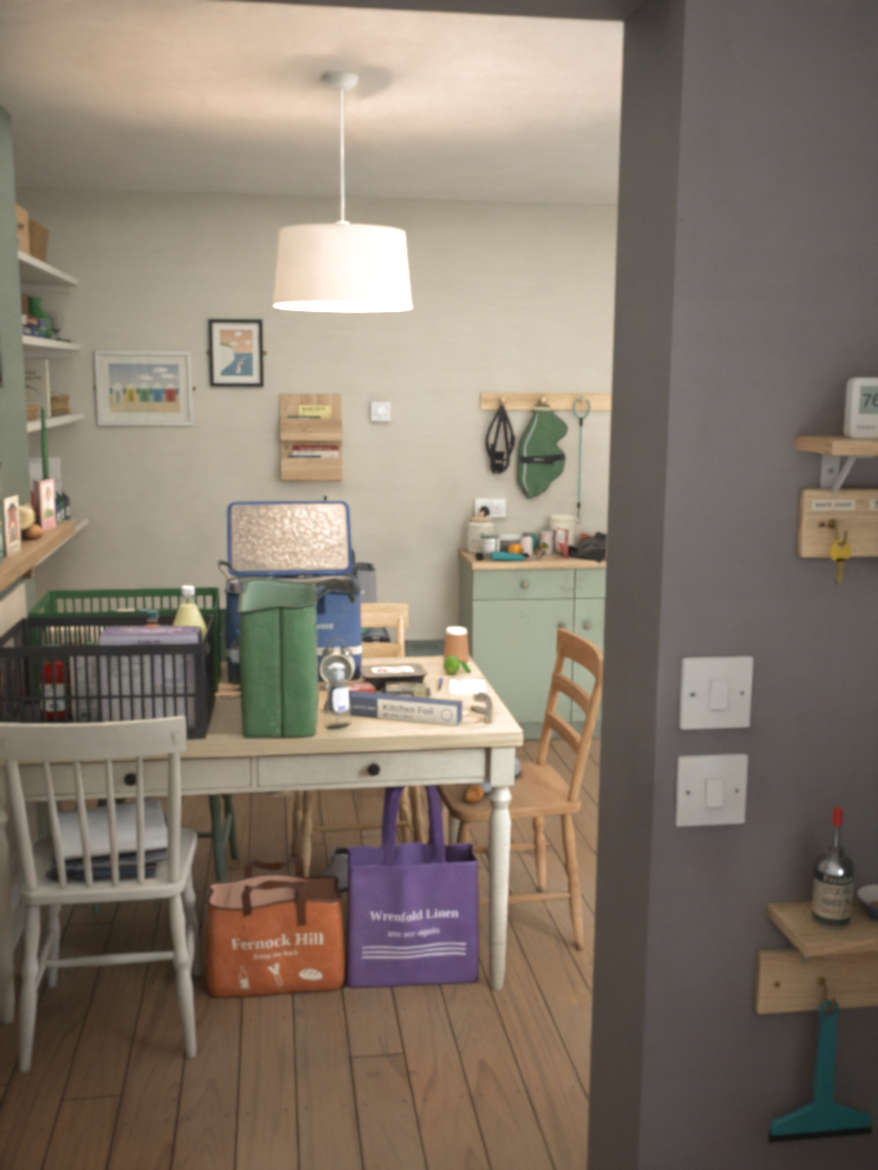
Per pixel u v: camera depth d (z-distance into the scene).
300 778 3.037
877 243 1.315
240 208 5.181
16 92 3.329
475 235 5.346
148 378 5.242
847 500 1.344
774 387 1.327
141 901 3.744
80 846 2.851
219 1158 2.520
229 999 3.162
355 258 3.032
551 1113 2.683
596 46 2.820
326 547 3.777
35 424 4.157
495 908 3.166
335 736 3.005
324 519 3.809
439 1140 2.585
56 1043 2.948
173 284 5.195
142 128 3.804
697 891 1.421
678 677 1.370
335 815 4.489
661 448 1.341
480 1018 3.078
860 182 1.301
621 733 1.515
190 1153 2.536
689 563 1.348
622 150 1.469
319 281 3.036
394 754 3.062
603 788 1.603
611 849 1.569
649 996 1.436
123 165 4.482
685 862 1.412
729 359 1.314
